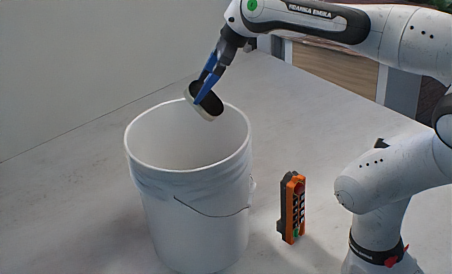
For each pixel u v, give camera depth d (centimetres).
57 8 178.7
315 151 181.1
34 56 180.6
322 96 207.7
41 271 147.9
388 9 92.9
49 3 176.3
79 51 190.4
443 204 157.1
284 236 148.8
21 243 157.0
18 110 184.9
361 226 125.2
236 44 119.0
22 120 187.4
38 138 194.4
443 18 88.5
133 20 199.2
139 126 139.6
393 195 110.8
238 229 139.6
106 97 205.7
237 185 128.6
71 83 193.7
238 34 117.6
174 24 211.9
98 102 204.3
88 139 196.2
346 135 186.9
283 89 213.8
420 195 160.8
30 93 185.2
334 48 236.1
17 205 170.3
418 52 89.3
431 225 151.0
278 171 174.3
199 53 226.3
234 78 223.4
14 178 181.3
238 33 117.5
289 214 142.8
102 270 146.7
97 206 167.2
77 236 157.6
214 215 130.6
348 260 134.1
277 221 148.3
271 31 103.3
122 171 180.1
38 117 190.9
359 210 113.2
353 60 235.4
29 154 191.5
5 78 177.3
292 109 202.1
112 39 196.9
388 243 125.7
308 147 183.1
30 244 156.4
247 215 143.5
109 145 192.3
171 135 148.5
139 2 197.7
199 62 228.4
